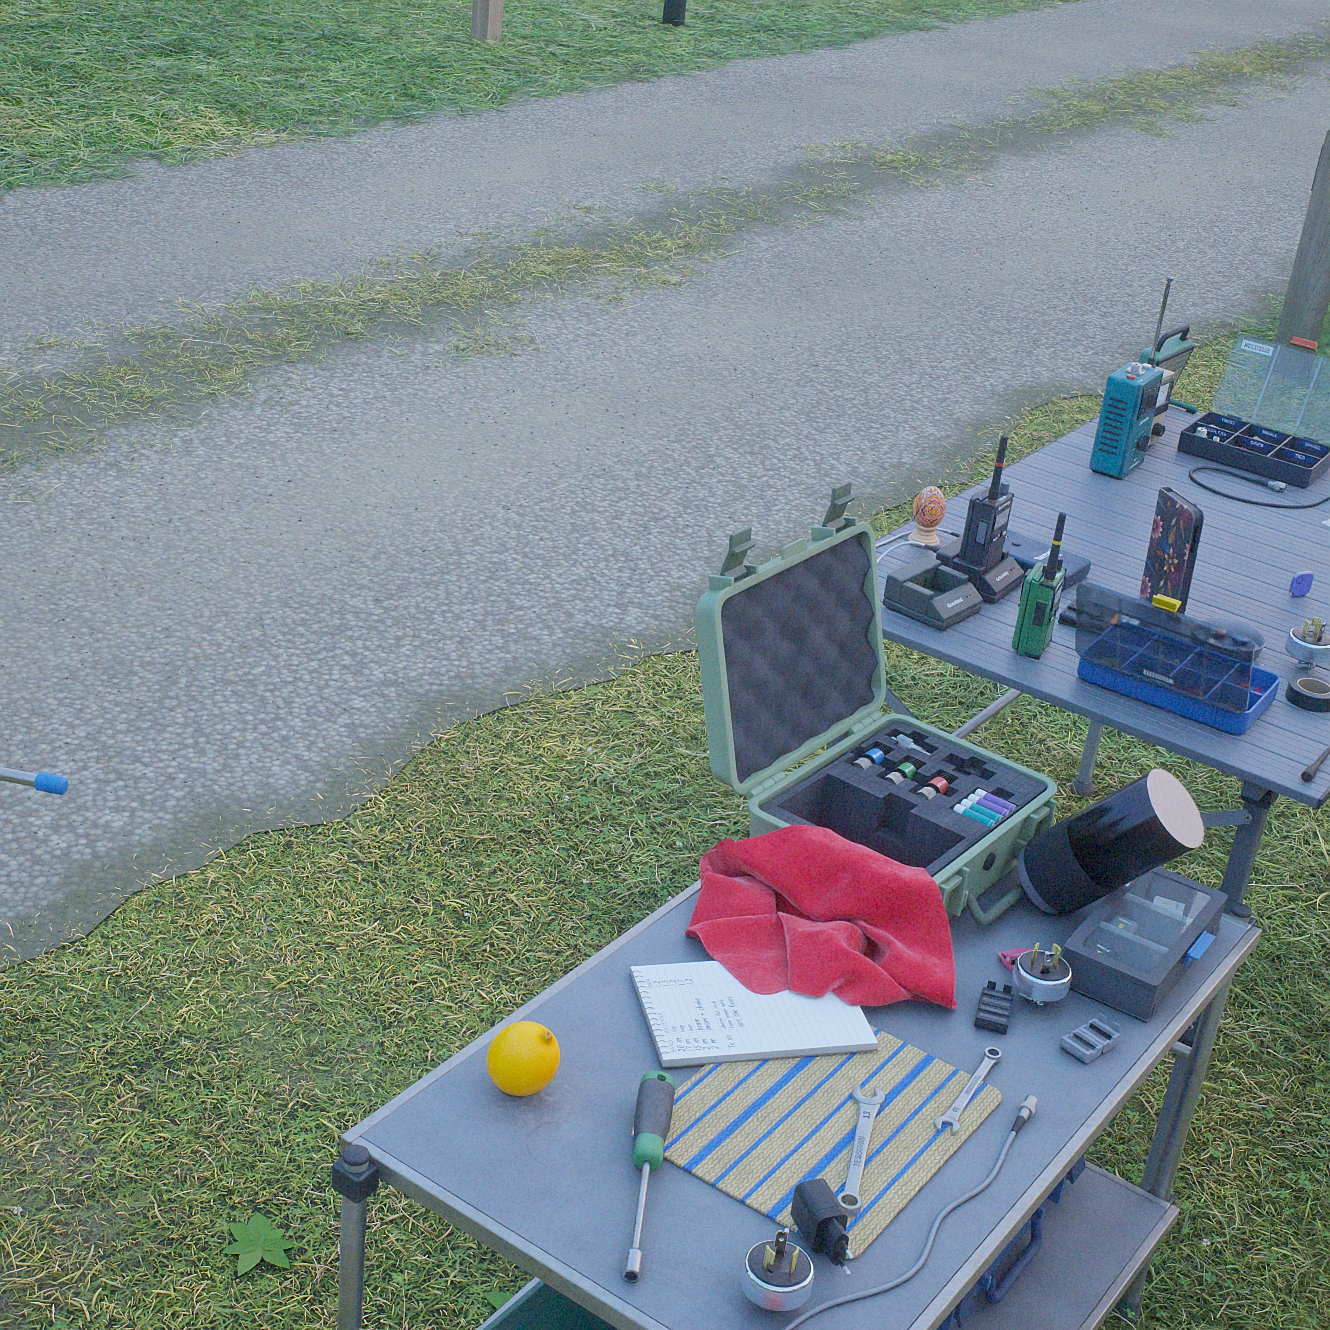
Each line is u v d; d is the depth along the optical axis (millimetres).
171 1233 2413
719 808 3397
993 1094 1858
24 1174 2474
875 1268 1649
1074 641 2466
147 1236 2404
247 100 7534
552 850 3227
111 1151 2526
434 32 9061
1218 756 2241
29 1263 2329
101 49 8083
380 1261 2408
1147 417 2971
